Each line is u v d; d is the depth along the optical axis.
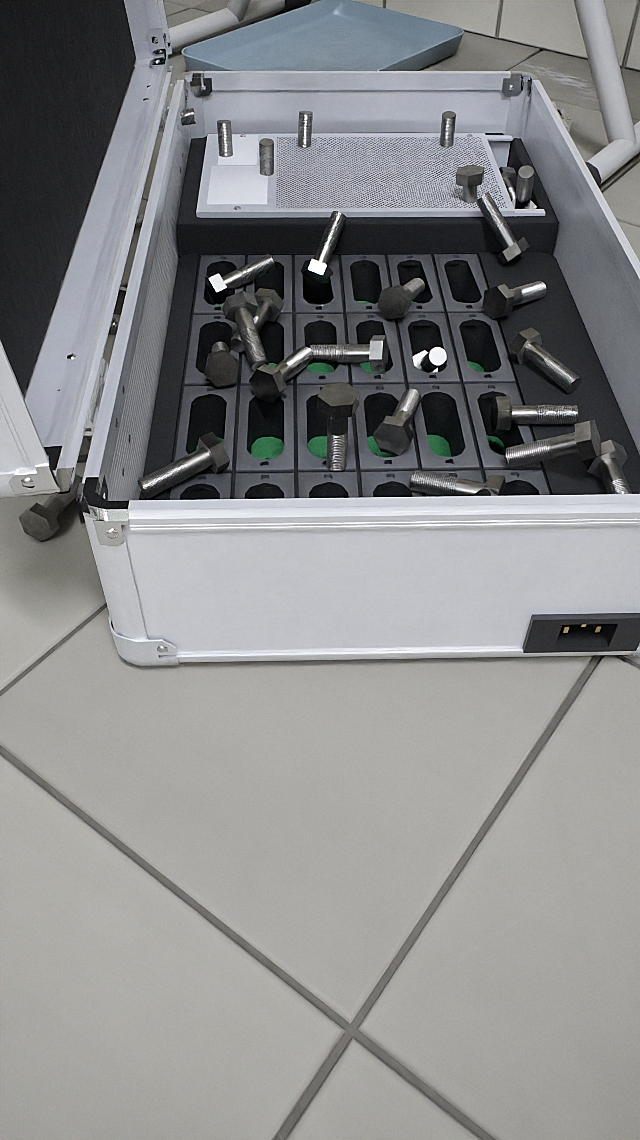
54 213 0.401
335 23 1.012
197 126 0.646
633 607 0.366
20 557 0.437
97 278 0.407
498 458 0.429
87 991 0.300
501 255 0.553
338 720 0.374
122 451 0.382
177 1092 0.279
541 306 0.526
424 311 0.520
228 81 0.624
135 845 0.336
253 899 0.322
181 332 0.503
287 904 0.321
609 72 0.711
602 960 0.308
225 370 0.459
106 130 0.508
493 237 0.563
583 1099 0.279
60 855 0.332
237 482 0.415
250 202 0.565
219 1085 0.281
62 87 0.428
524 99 0.639
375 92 0.634
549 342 0.499
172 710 0.377
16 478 0.300
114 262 0.420
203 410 0.468
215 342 0.520
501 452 0.477
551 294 0.535
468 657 0.389
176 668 0.392
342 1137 0.272
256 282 0.563
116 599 0.353
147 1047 0.288
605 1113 0.277
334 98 0.636
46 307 0.380
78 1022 0.293
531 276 0.550
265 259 0.532
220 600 0.354
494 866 0.331
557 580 0.351
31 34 0.386
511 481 0.418
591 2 0.688
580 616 0.367
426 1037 0.291
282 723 0.373
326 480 0.417
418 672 0.392
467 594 0.356
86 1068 0.284
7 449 0.293
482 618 0.368
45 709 0.377
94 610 0.415
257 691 0.384
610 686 0.388
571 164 0.534
